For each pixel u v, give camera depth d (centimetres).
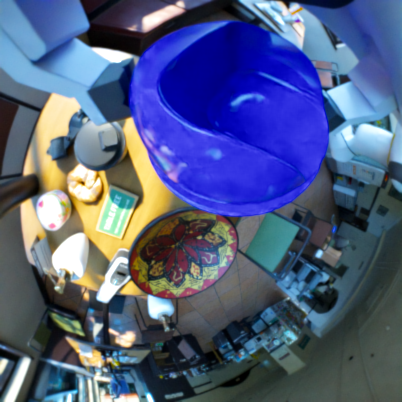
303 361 162.8
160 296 32.3
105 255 33.1
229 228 34.7
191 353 91.4
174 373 114.8
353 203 250.6
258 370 336.9
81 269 19.7
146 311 146.6
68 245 19.8
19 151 23.8
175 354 159.5
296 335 258.1
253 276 225.8
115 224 30.9
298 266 270.6
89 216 28.1
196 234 39.6
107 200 28.3
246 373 319.7
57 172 20.7
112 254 34.0
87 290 101.0
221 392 193.8
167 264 37.9
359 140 18.8
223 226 35.0
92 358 38.2
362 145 18.5
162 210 36.5
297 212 212.2
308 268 212.9
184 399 136.3
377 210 217.7
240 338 244.2
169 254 38.9
